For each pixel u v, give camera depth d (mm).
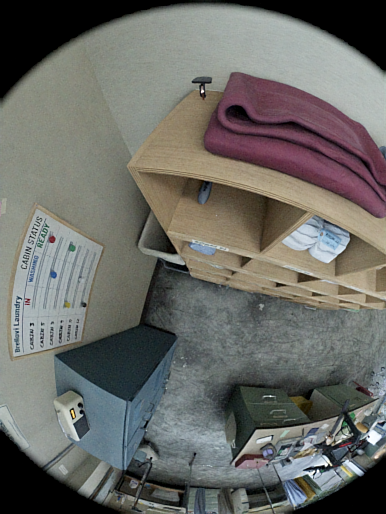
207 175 241
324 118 164
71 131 310
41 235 368
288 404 1123
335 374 1581
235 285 1491
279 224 394
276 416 926
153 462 1211
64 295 540
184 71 257
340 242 424
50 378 401
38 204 313
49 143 252
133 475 983
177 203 565
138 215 1089
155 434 1416
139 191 989
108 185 673
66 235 497
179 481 1031
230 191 584
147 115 467
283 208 383
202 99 287
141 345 1080
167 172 253
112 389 469
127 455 366
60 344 507
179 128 267
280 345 1719
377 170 161
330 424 675
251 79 193
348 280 516
